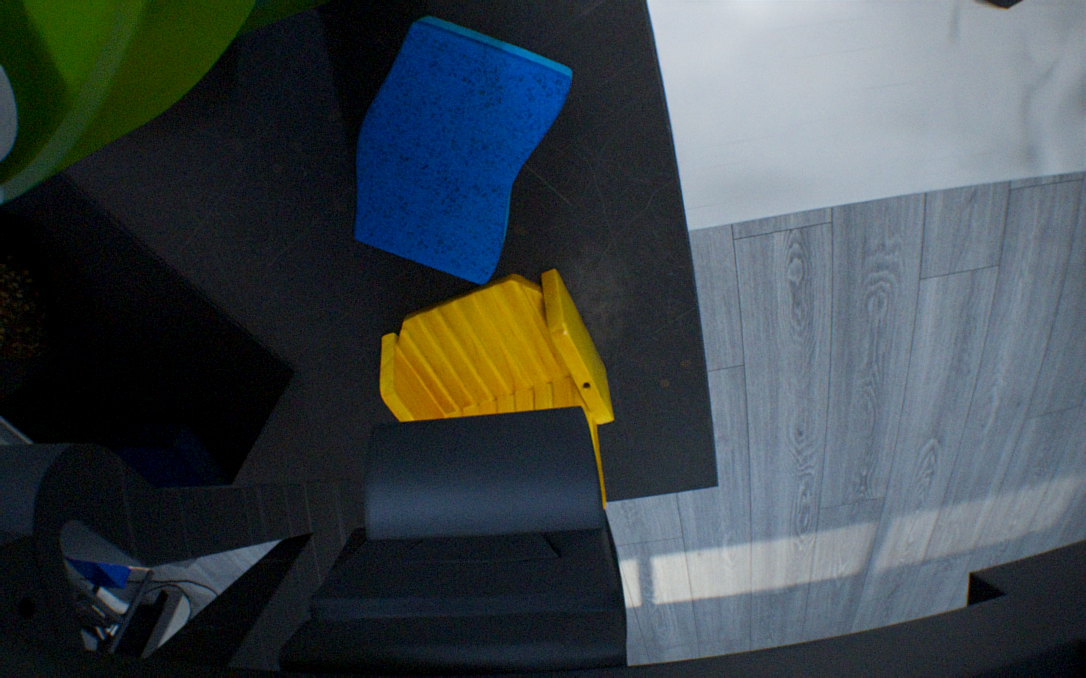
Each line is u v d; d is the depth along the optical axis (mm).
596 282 291
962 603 1773
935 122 339
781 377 1229
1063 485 1375
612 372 323
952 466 1354
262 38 229
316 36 228
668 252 277
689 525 1556
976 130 337
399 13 221
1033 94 312
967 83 319
